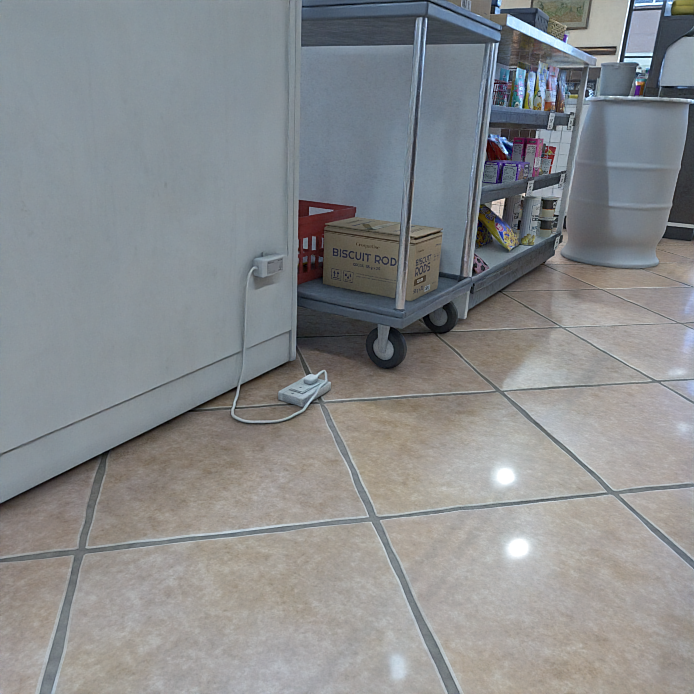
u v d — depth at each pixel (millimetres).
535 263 2755
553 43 2136
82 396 1090
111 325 1111
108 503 1038
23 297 957
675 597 890
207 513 1024
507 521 1039
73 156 979
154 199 1134
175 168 1161
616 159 2847
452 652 779
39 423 1028
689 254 3392
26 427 1009
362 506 1061
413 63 1351
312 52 2047
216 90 1209
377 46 1929
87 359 1082
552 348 1861
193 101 1165
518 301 2348
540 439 1316
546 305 2306
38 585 857
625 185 2861
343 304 1600
